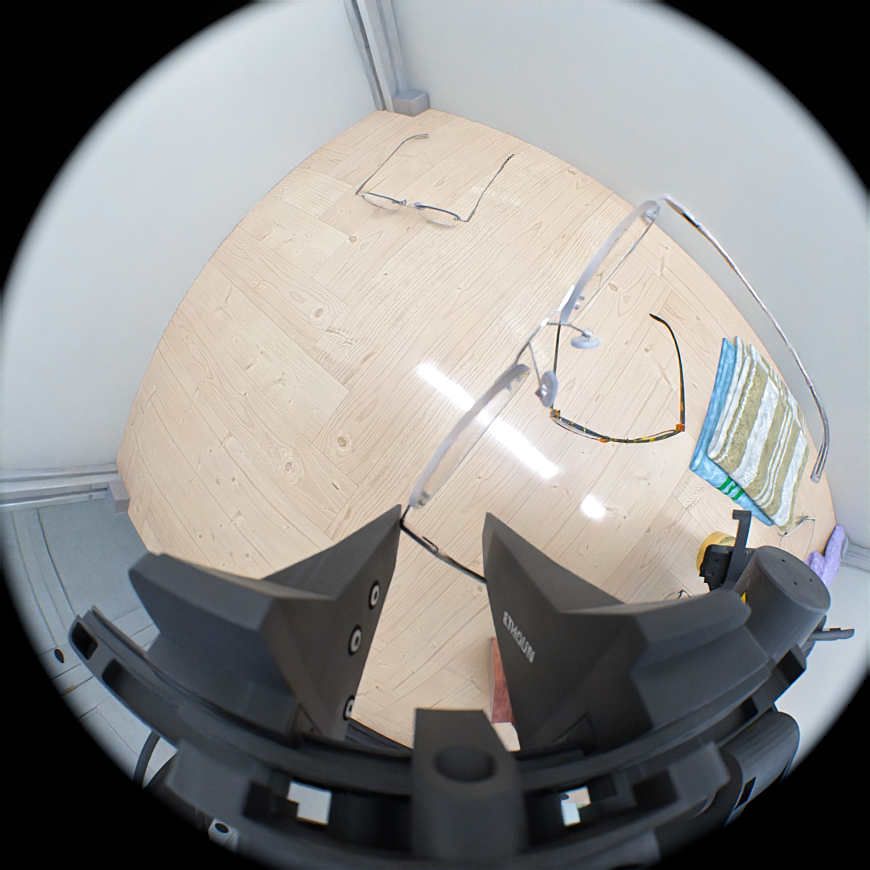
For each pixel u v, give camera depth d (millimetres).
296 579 52
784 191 88
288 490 284
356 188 288
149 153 88
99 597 320
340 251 286
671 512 270
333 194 289
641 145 183
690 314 272
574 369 276
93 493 230
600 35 67
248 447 286
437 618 277
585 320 277
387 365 282
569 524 274
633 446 273
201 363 291
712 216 195
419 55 176
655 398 273
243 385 288
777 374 265
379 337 283
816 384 204
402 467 280
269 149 231
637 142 182
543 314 278
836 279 93
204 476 288
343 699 50
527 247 280
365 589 66
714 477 258
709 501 268
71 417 172
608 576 272
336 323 285
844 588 175
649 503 271
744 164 105
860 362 107
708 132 107
